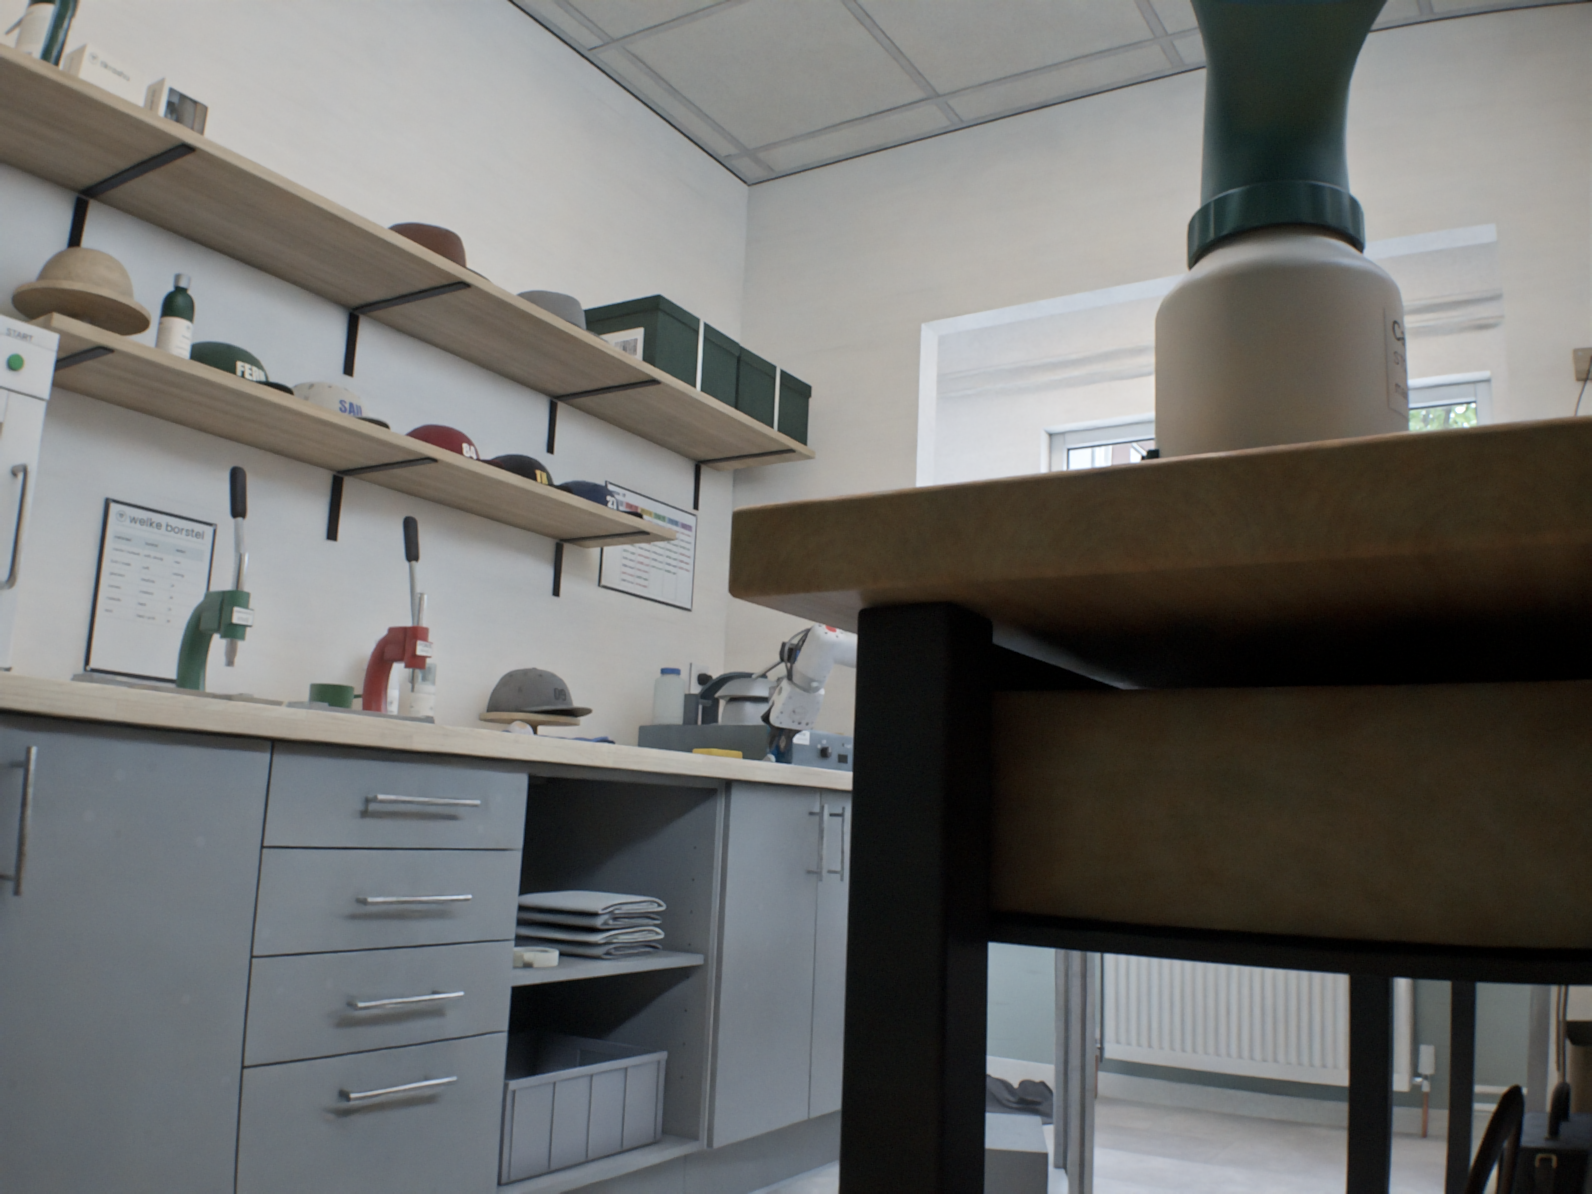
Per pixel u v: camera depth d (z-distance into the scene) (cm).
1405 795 42.9
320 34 262.0
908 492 45.3
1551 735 40.8
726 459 359.8
